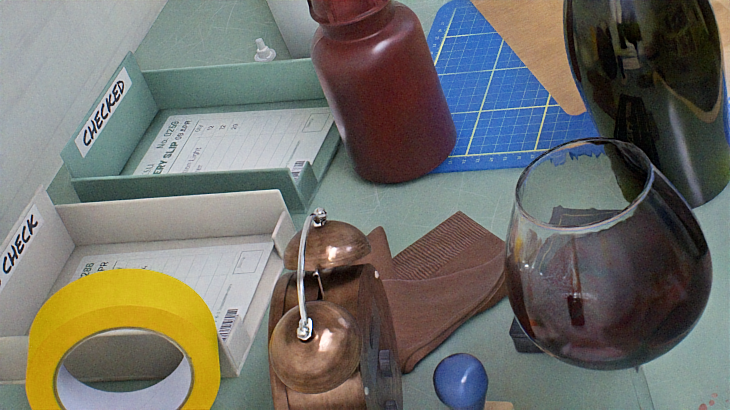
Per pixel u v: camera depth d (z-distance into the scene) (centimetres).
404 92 106.9
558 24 122.2
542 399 91.5
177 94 125.5
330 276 87.8
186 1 141.6
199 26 137.3
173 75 124.4
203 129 123.0
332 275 87.9
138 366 100.9
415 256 104.4
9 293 106.7
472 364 85.2
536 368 93.7
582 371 92.5
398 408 92.0
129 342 99.7
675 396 89.1
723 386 88.8
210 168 118.4
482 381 85.1
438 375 85.2
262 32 133.7
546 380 92.7
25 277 108.6
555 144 110.3
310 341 81.6
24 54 123.5
